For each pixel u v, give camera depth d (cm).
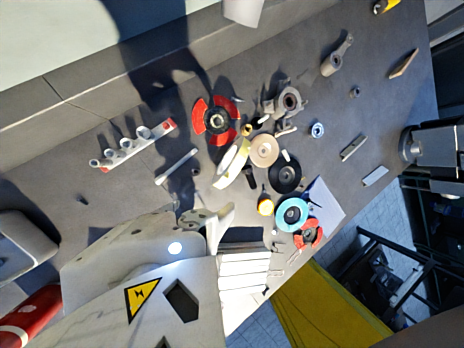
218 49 21.2
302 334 76.2
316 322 75.6
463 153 34.0
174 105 23.6
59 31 11.8
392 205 200.0
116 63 15.3
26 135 15.5
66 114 16.0
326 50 31.1
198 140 25.5
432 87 44.3
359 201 40.9
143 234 5.2
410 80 40.8
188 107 24.3
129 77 16.5
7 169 18.4
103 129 21.2
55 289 21.0
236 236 30.3
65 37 12.3
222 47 21.3
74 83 14.5
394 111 40.4
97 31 13.3
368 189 41.4
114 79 15.6
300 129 31.7
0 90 13.0
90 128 20.5
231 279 26.6
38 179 19.8
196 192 26.6
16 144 15.8
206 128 25.0
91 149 21.1
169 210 11.3
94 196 21.9
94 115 18.7
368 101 36.9
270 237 33.0
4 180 18.8
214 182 19.2
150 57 16.1
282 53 28.1
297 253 36.2
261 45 26.7
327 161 35.3
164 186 24.8
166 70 18.9
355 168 38.6
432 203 192.5
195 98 24.4
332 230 38.7
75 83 14.5
